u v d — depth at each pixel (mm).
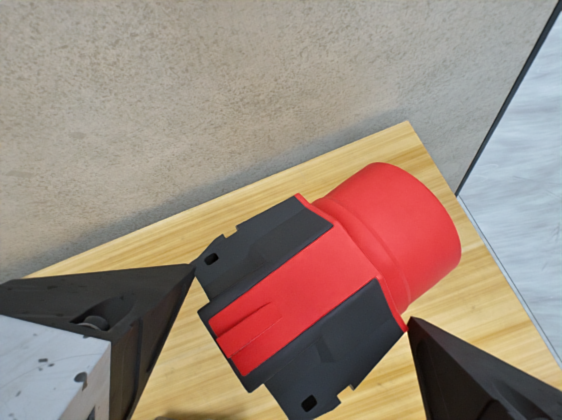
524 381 91
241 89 268
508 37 313
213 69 244
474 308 274
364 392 268
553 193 1148
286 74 269
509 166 1212
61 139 254
